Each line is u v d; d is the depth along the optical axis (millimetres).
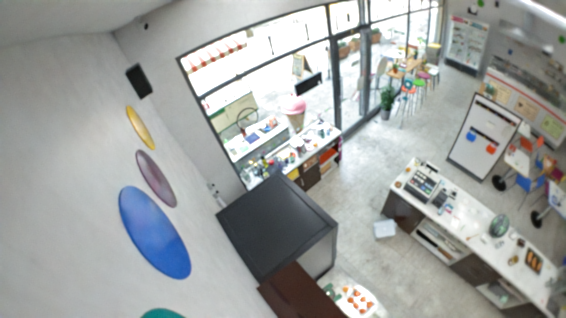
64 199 165
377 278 2336
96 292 130
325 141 3067
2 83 79
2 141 77
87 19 327
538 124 2612
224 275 624
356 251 2690
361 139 4181
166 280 294
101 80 525
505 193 2419
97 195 253
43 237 100
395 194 2383
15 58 104
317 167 3284
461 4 4206
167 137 1504
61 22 201
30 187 109
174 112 1875
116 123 520
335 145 3459
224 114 4534
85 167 254
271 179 1468
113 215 270
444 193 1943
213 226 1073
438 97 4649
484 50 4470
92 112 371
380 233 2568
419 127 4065
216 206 1815
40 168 138
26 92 134
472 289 1701
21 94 121
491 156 2357
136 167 515
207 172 2508
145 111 1138
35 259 75
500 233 1314
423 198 1996
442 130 3852
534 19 2130
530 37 2454
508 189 2266
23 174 103
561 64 1888
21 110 119
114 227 252
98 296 128
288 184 1409
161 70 1589
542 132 2548
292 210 1265
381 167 3601
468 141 2686
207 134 2246
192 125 2074
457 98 4478
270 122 3543
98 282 144
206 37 1686
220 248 863
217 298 428
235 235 1212
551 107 2074
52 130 189
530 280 853
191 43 1632
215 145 2388
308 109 5246
